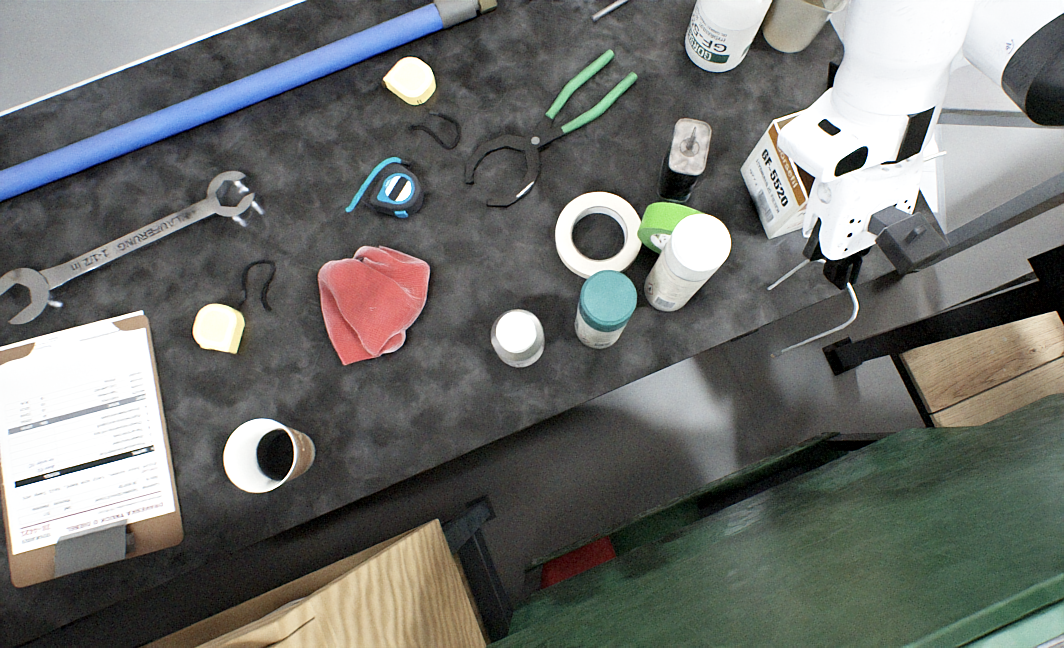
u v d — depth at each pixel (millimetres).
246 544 935
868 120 582
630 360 975
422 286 962
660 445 1851
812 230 702
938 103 573
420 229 1009
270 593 953
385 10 1068
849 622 444
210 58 1056
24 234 1010
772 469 1681
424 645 688
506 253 1002
